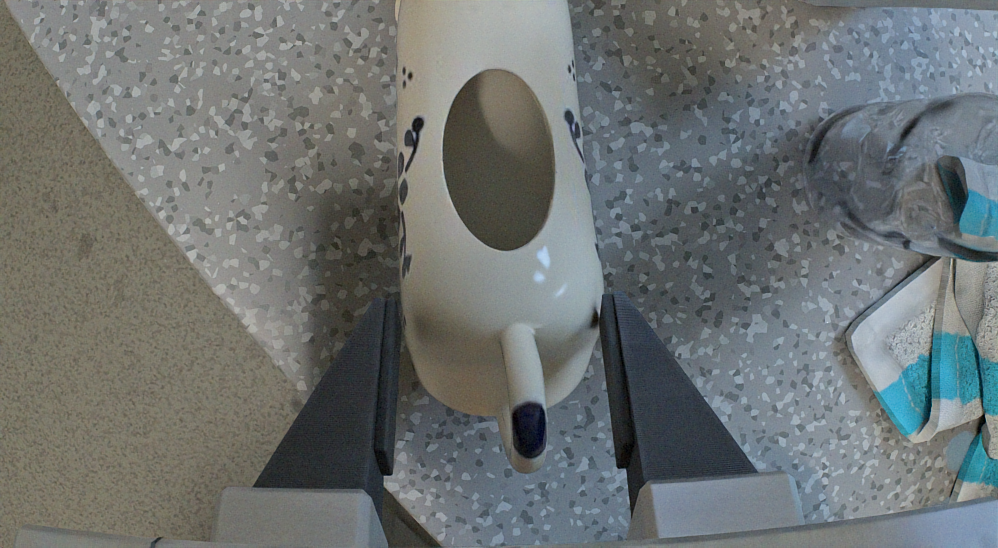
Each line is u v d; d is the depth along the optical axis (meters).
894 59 0.220
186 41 0.197
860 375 0.233
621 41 0.211
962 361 0.225
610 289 0.220
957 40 0.222
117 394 1.086
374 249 0.211
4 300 1.045
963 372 0.225
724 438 0.123
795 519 0.110
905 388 0.230
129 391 1.087
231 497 0.112
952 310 0.224
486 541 0.226
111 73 0.196
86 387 1.079
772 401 0.230
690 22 0.212
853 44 0.218
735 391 0.228
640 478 0.121
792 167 0.221
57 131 1.024
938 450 0.240
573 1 0.208
